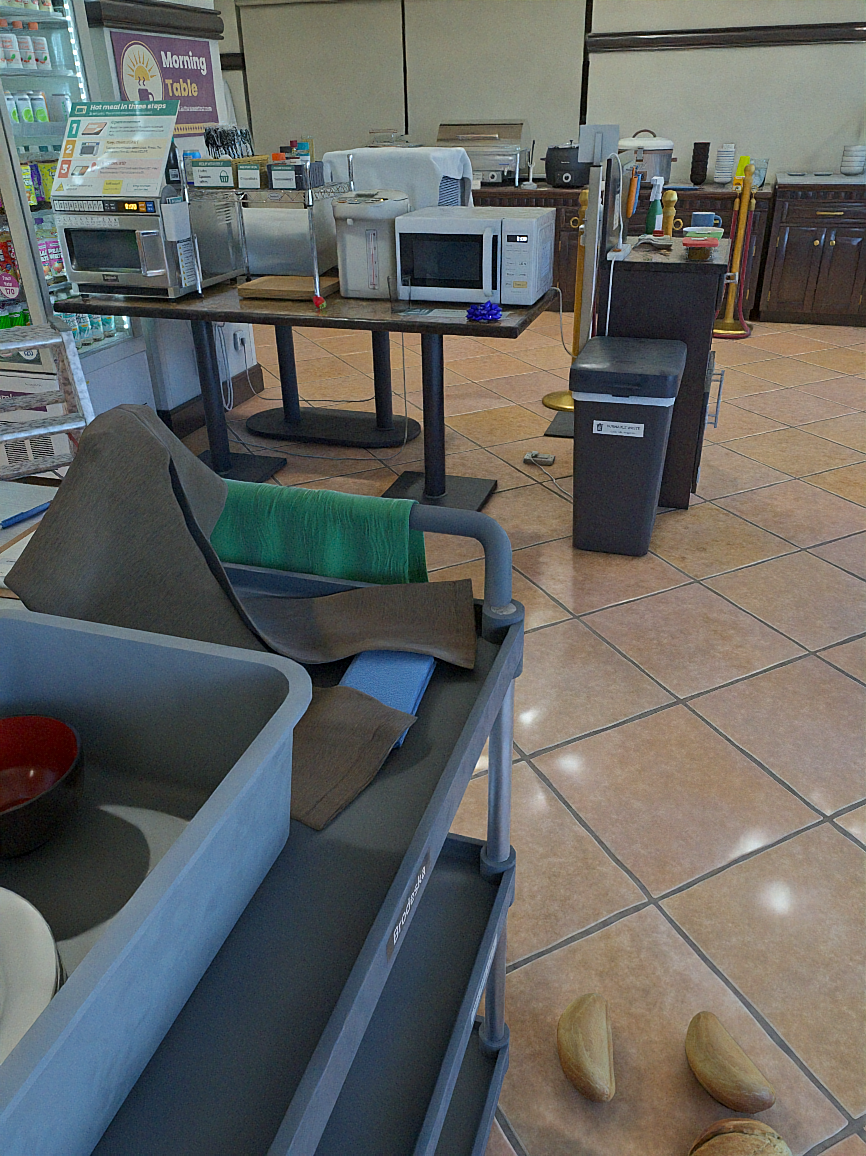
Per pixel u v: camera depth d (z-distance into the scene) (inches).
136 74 130.59
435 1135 29.89
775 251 215.16
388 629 34.20
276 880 23.35
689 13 219.66
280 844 23.69
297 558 37.80
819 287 215.79
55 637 25.49
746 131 227.58
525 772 75.12
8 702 26.86
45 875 23.51
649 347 106.98
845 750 76.91
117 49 125.94
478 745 28.17
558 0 226.46
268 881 23.33
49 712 26.81
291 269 135.37
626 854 66.73
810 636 93.32
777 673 87.41
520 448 145.84
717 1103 50.04
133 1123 17.81
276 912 22.42
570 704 83.49
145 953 17.40
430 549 113.20
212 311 112.01
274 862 23.91
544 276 113.52
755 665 88.70
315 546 37.13
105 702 25.88
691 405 115.80
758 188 217.86
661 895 63.30
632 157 123.64
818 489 128.33
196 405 156.13
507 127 228.55
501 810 37.80
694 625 95.67
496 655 32.71
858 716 81.10
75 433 109.57
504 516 121.90
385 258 113.31
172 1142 17.47
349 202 109.41
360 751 27.20
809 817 69.82
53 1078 15.08
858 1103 49.90
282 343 149.81
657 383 97.74
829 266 213.27
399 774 26.97
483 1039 45.67
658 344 108.23
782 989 56.37
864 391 170.74
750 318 229.46
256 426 154.75
